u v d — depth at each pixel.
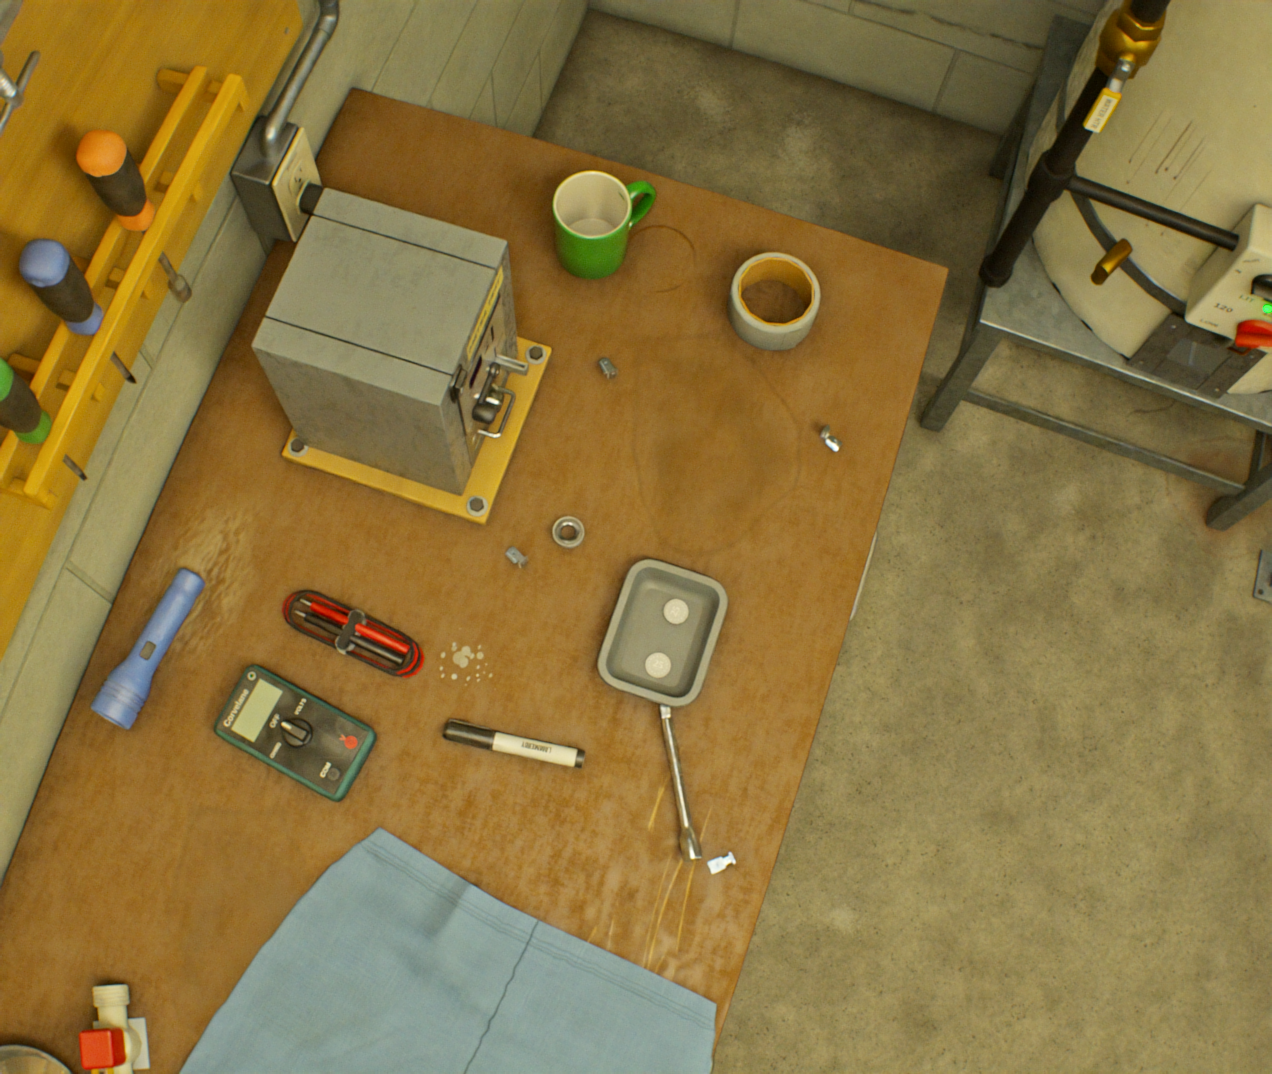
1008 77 2.381
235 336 1.427
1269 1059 2.102
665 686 1.341
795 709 1.343
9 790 1.233
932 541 2.322
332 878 1.279
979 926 2.151
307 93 1.403
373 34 1.527
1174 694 2.265
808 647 1.360
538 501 1.390
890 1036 2.100
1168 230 1.668
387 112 1.508
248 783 1.303
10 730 1.200
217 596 1.351
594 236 1.366
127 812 1.290
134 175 0.916
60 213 0.968
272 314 1.164
